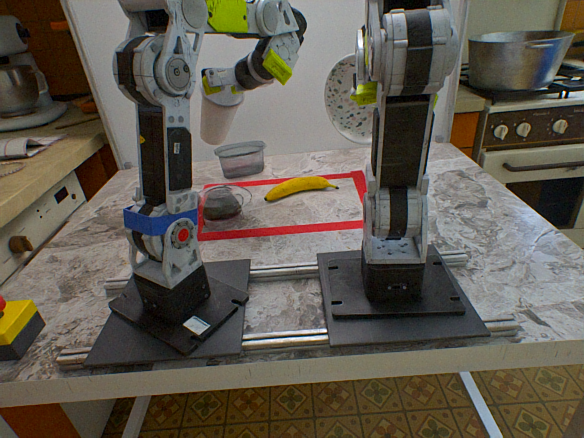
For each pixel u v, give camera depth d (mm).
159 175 470
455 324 489
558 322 513
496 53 1178
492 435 954
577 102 1207
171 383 511
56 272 710
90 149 1129
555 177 1315
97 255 749
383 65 364
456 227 733
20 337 533
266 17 532
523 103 1218
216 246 743
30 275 708
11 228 837
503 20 1560
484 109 1240
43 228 940
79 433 1029
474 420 1191
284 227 784
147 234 464
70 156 1024
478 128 1289
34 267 730
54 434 910
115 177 1107
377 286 511
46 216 955
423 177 460
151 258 509
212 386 532
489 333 473
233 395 1334
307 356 496
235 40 998
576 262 616
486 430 968
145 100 435
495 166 1287
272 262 682
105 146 1268
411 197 463
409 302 518
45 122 1338
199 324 513
